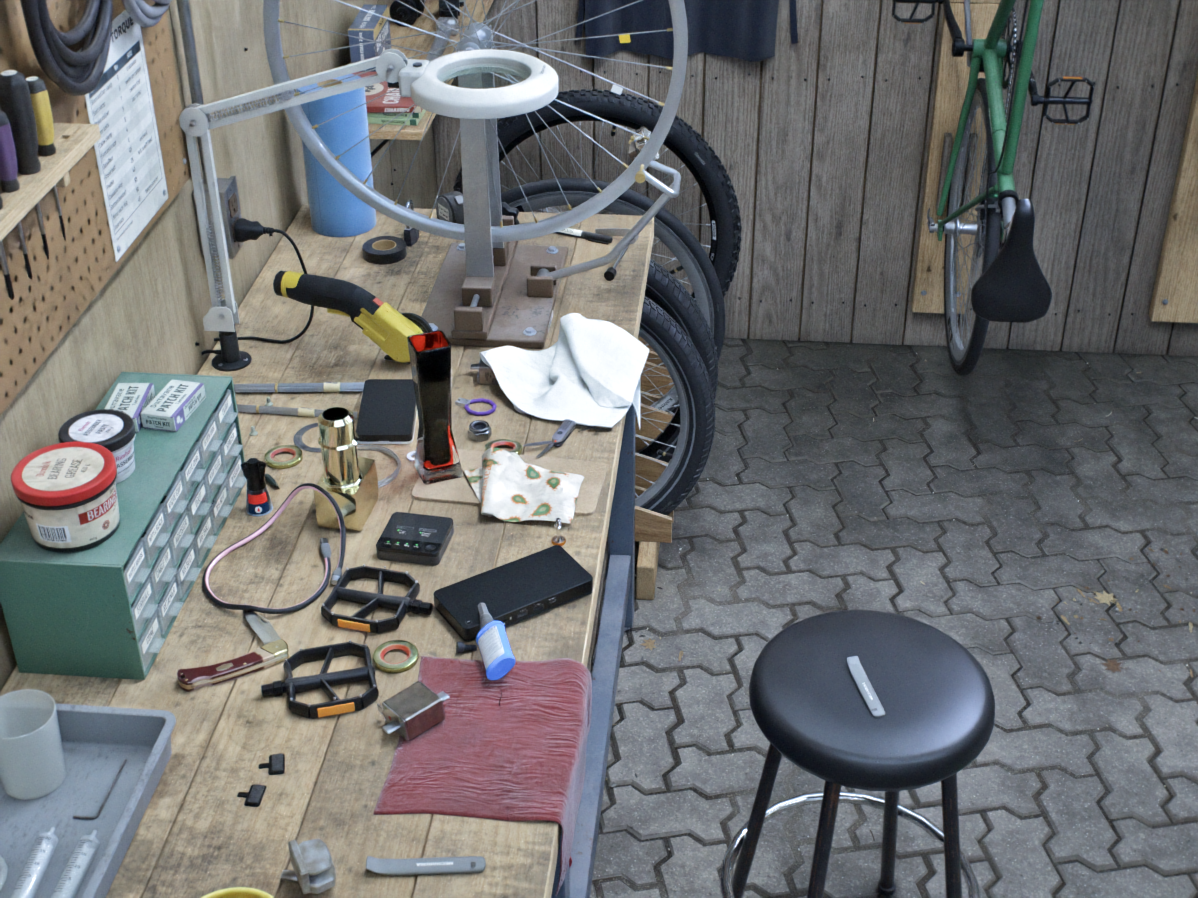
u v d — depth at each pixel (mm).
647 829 2787
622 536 3118
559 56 3934
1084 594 3343
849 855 2732
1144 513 3593
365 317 2324
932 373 4139
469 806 1605
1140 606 3308
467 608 1845
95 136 1757
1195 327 4157
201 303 2377
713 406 3219
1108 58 3803
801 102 3935
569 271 2521
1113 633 3233
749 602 3330
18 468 1710
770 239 4141
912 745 2081
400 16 3343
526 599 1858
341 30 3121
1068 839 2760
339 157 2459
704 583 3387
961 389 4068
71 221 1844
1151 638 3219
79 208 1864
